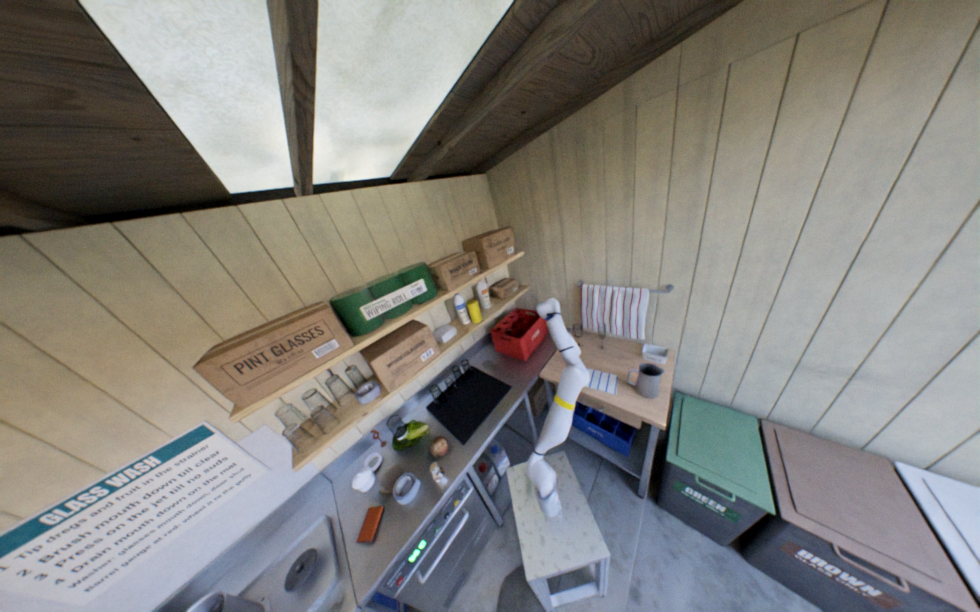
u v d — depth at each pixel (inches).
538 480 28.80
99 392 23.09
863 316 29.43
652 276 46.44
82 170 18.86
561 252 59.24
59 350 21.16
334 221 37.90
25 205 18.70
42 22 10.45
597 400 44.87
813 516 28.95
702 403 47.29
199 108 18.55
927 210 23.02
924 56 19.70
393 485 38.58
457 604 43.87
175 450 27.34
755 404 43.89
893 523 26.56
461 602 43.99
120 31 12.35
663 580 40.07
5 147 14.89
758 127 28.28
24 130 14.40
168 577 28.10
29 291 19.74
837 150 25.12
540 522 33.11
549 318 36.92
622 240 47.22
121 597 25.44
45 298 20.34
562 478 37.74
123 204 24.86
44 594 21.67
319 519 35.48
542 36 22.29
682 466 38.33
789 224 30.33
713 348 44.67
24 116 13.69
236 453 31.72
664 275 44.75
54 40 11.16
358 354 43.81
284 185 36.45
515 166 56.25
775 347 37.65
